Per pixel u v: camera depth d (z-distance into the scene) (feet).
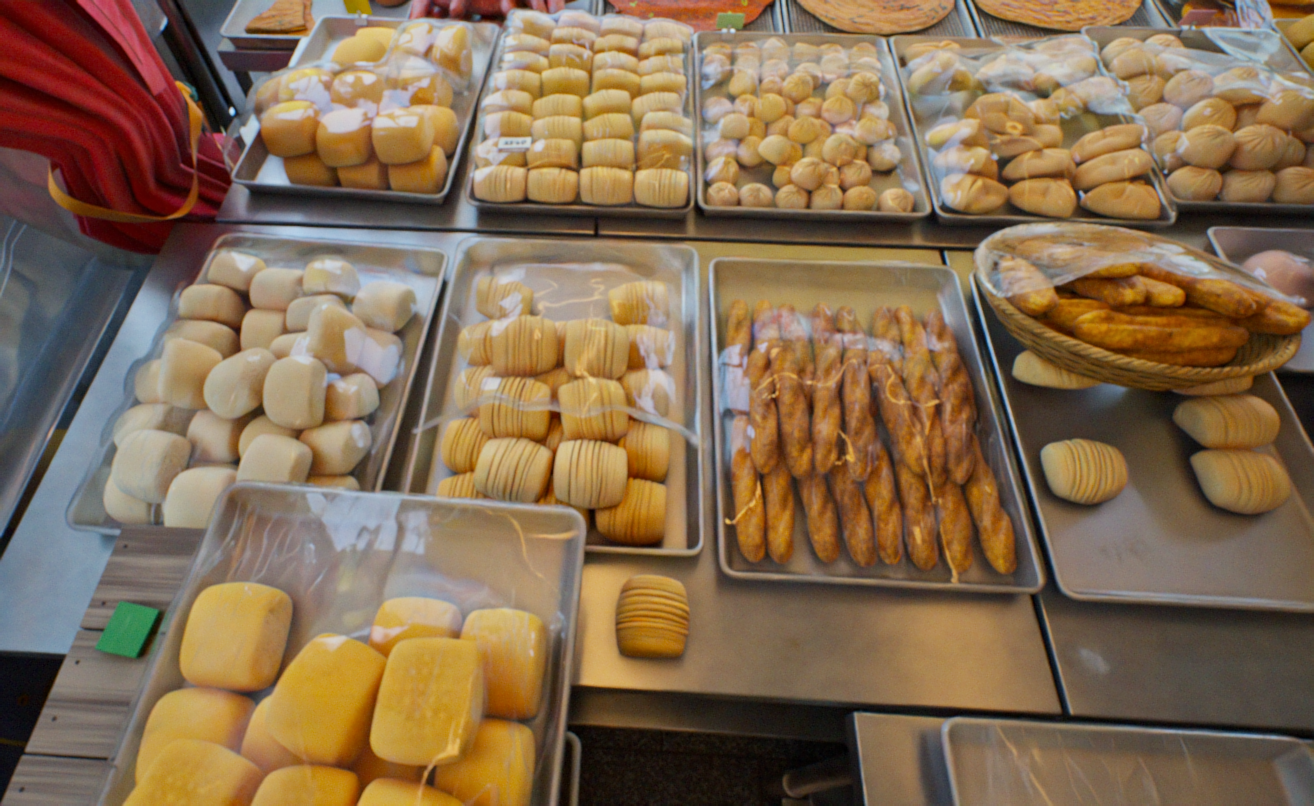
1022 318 3.079
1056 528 3.146
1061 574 3.036
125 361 3.669
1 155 5.968
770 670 2.846
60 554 3.120
